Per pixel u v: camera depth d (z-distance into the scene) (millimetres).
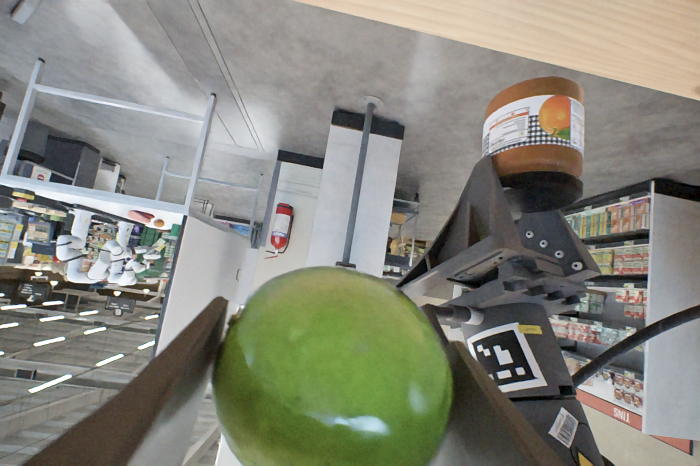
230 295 3088
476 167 216
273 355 51
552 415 157
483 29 325
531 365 170
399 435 51
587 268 204
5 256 6787
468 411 67
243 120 2348
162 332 1837
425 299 7713
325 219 1892
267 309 57
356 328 54
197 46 1606
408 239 6245
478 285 210
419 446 53
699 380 2069
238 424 51
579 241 220
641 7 277
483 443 61
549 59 350
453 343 78
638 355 2493
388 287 68
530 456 52
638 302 2271
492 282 183
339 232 1893
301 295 58
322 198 1903
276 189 2763
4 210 3524
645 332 205
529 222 245
